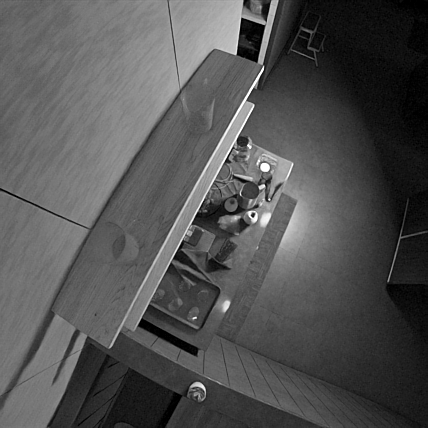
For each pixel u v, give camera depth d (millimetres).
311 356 2091
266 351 2110
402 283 1949
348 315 2186
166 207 772
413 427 1728
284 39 2658
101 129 571
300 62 2987
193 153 820
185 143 830
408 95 2846
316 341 2128
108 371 1251
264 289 2258
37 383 772
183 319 1346
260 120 2722
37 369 734
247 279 2282
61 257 644
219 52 947
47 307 664
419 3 3438
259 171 1584
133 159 804
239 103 875
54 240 583
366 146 2664
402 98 2883
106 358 1149
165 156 817
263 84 2744
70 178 546
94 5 362
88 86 457
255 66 927
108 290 706
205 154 819
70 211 601
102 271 720
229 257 1445
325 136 2684
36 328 643
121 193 783
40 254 548
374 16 3330
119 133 654
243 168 1588
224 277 1416
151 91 696
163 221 761
